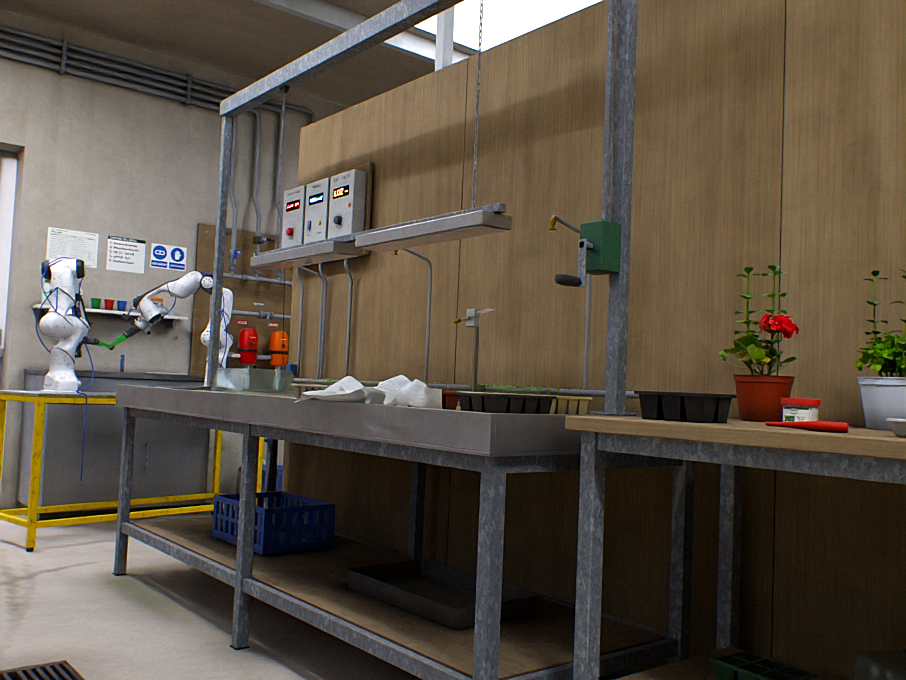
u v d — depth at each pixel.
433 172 3.316
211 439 5.863
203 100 5.862
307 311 4.016
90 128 5.382
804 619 2.040
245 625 2.665
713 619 2.230
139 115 5.580
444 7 2.697
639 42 2.556
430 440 1.906
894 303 1.926
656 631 2.263
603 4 2.679
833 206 2.052
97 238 5.397
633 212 2.530
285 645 2.709
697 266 2.342
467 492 3.031
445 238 2.609
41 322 4.155
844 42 2.059
